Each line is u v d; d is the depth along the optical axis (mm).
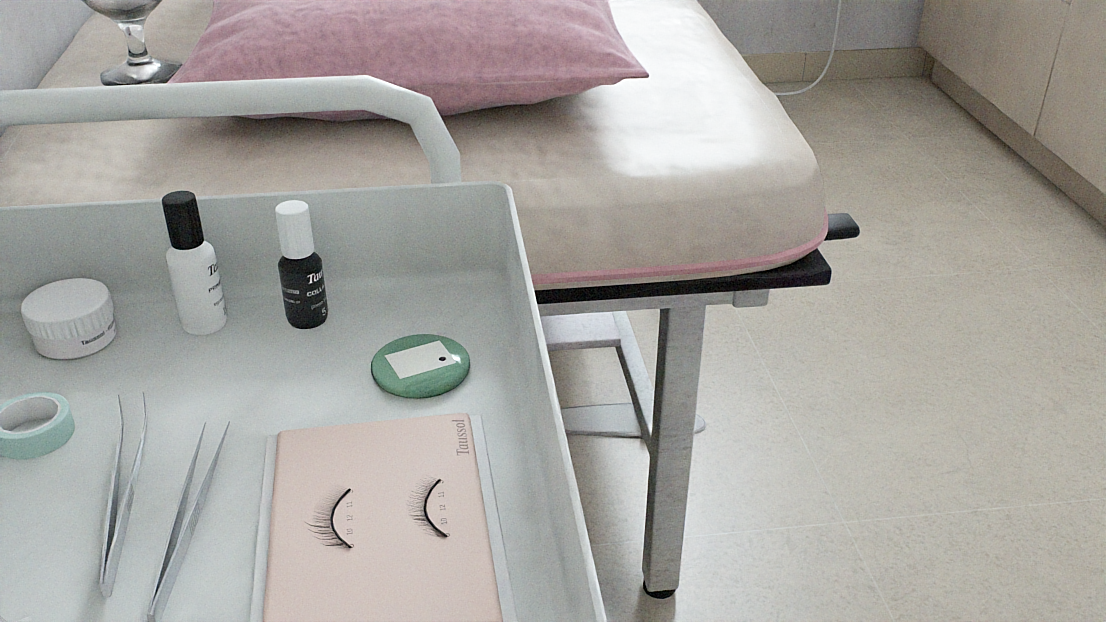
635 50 968
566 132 813
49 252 574
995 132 2497
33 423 503
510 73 777
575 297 784
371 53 771
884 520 1426
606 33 801
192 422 503
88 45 981
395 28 772
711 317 1842
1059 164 2254
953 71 2547
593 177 748
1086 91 2045
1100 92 2003
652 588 1298
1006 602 1307
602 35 794
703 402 1641
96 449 487
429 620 390
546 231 738
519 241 528
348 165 764
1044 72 2178
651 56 955
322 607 395
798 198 769
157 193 728
